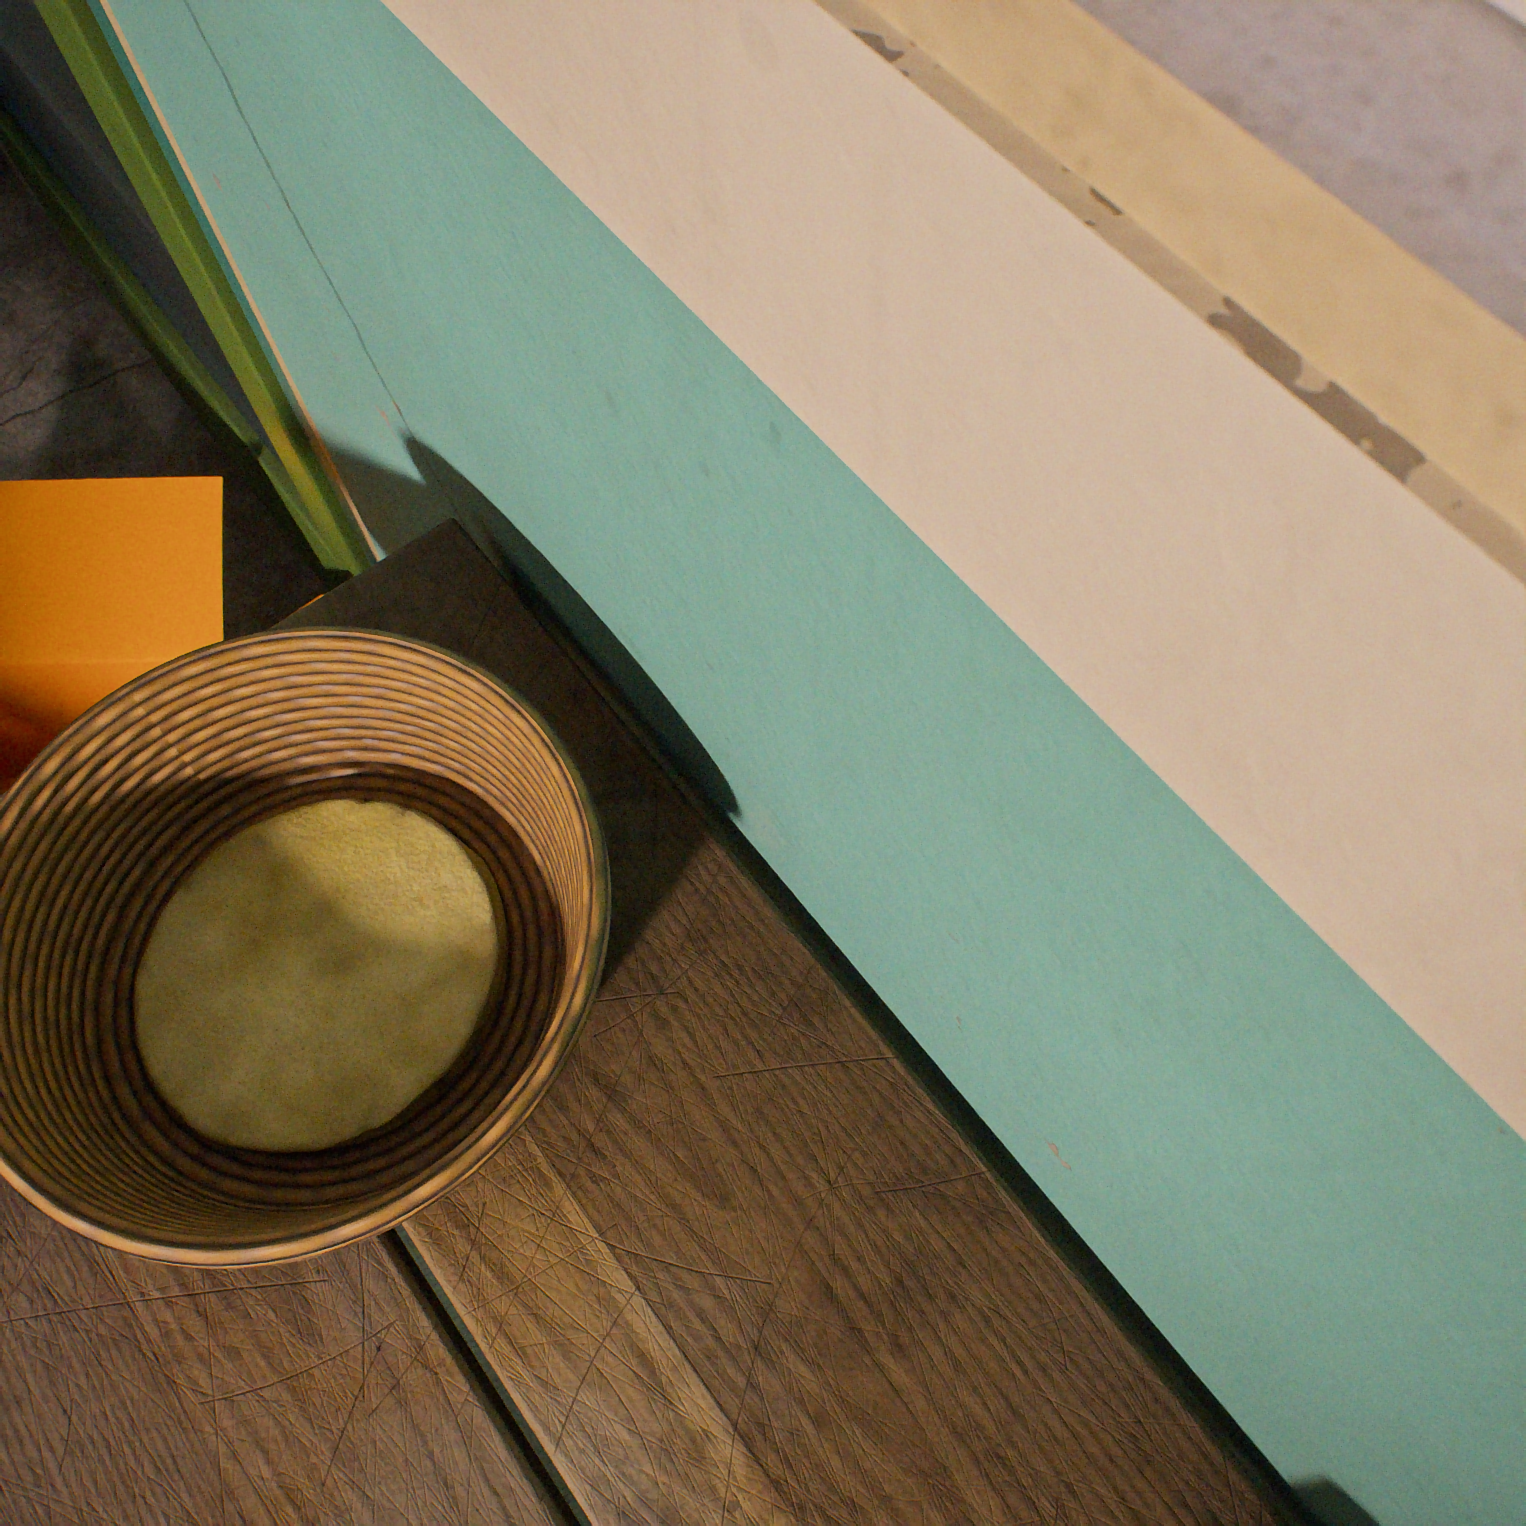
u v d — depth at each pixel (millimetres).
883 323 228
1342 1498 399
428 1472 442
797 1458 440
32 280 1722
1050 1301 458
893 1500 435
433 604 580
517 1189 478
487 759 518
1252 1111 291
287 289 663
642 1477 439
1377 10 160
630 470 386
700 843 531
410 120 366
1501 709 163
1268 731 205
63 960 496
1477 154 150
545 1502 438
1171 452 186
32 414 1631
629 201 282
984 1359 451
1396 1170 253
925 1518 432
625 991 507
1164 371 178
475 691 495
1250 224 159
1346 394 161
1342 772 196
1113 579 216
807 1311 459
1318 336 160
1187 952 272
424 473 648
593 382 368
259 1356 458
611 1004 505
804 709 383
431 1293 483
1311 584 178
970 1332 455
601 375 359
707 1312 460
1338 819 204
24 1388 456
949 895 373
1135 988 305
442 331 467
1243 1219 333
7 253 1742
